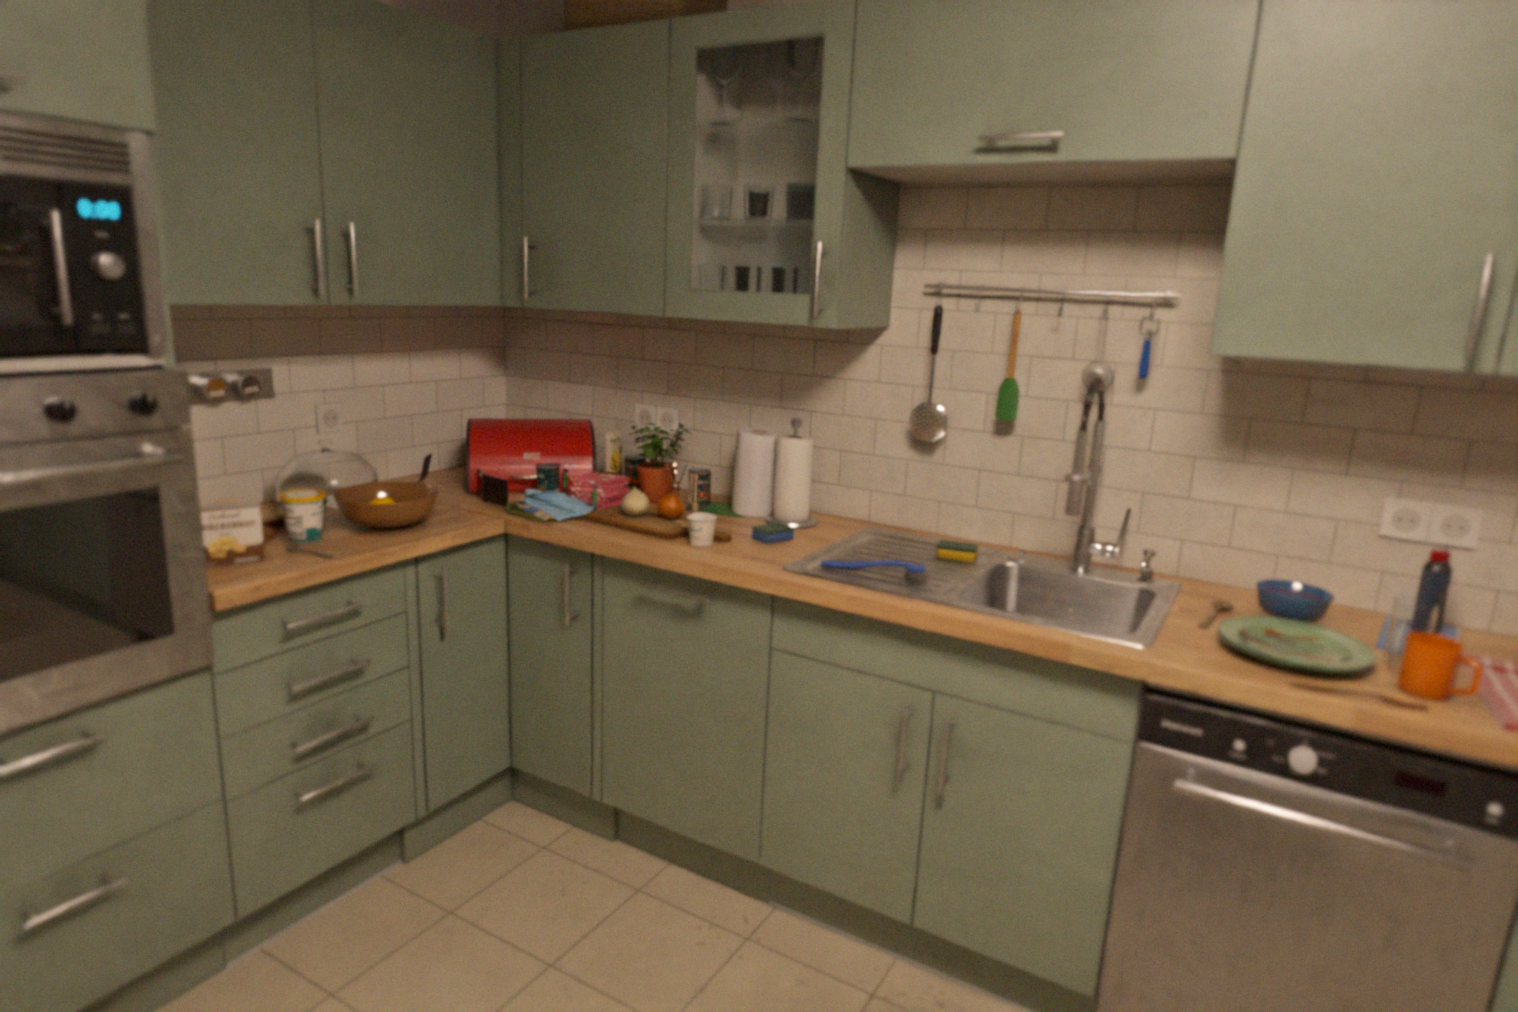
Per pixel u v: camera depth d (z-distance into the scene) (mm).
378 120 2281
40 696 1600
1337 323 1688
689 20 2248
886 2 2000
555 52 2467
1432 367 1628
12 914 1636
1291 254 1705
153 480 1705
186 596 1791
